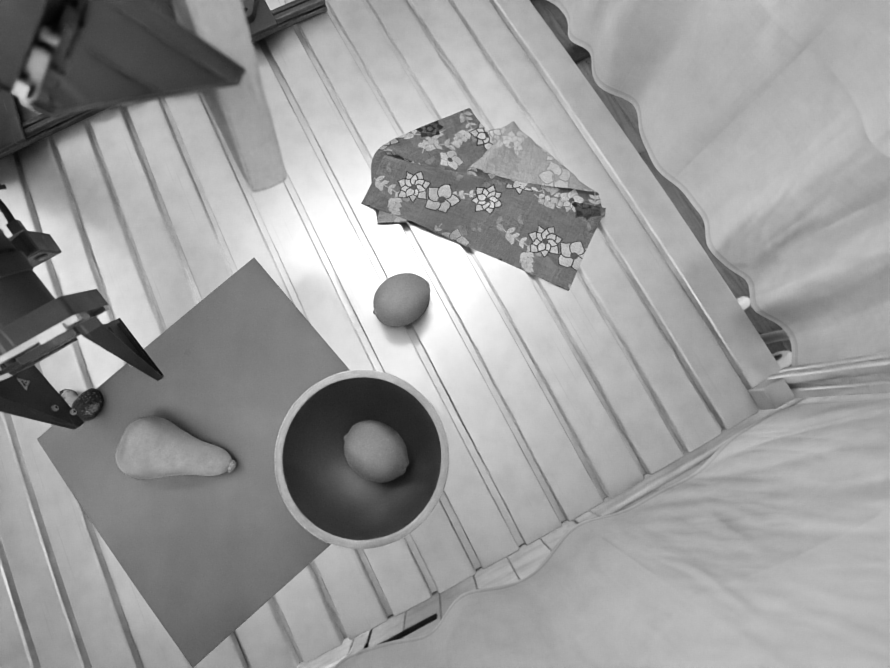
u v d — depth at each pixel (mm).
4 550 486
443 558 472
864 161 340
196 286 538
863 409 384
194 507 482
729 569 284
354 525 415
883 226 361
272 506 481
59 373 517
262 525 477
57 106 212
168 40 217
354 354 517
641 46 504
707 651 228
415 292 471
